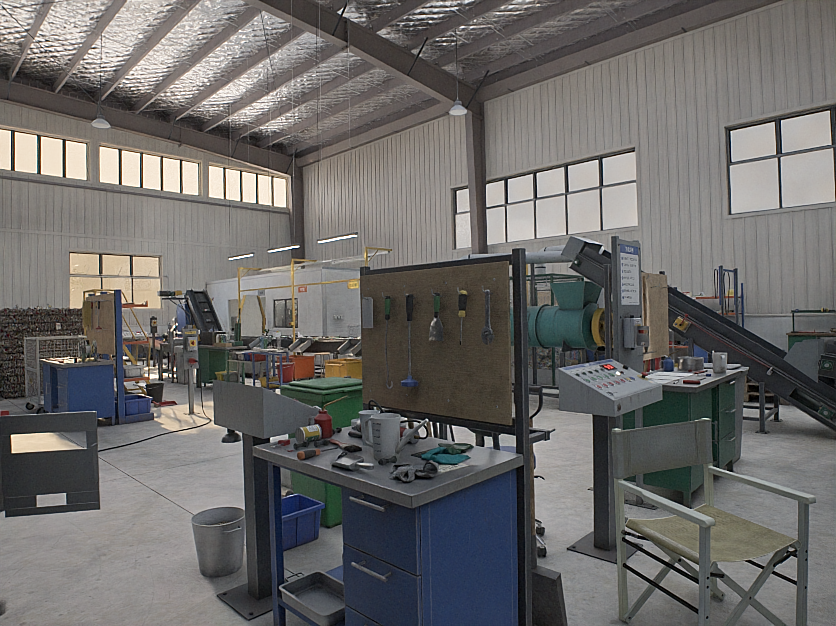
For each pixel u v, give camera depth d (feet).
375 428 6.483
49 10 39.325
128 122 58.997
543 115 48.617
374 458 6.553
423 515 5.416
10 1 39.400
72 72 49.299
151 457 17.437
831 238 33.874
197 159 65.547
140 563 9.752
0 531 11.204
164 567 9.594
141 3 40.230
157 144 62.140
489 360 6.854
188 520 11.892
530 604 6.704
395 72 44.920
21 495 2.155
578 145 46.292
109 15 40.575
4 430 2.140
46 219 53.957
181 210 64.152
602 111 44.638
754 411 22.731
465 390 7.136
